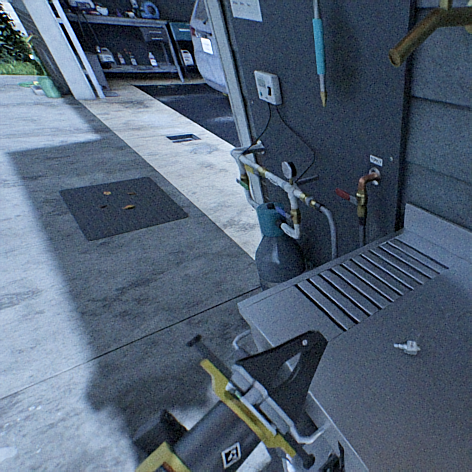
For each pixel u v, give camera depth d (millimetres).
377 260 876
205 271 2240
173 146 4167
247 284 2136
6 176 3293
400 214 1027
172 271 2238
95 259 2334
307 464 368
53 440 1415
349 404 551
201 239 2550
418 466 484
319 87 1067
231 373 339
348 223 1230
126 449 1373
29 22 5574
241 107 1551
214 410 326
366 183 1063
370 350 637
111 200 2996
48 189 3125
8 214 2769
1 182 3194
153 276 2196
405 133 893
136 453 1360
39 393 1573
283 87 1220
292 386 361
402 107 849
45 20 5090
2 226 2633
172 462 298
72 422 1465
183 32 6971
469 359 625
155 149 4053
